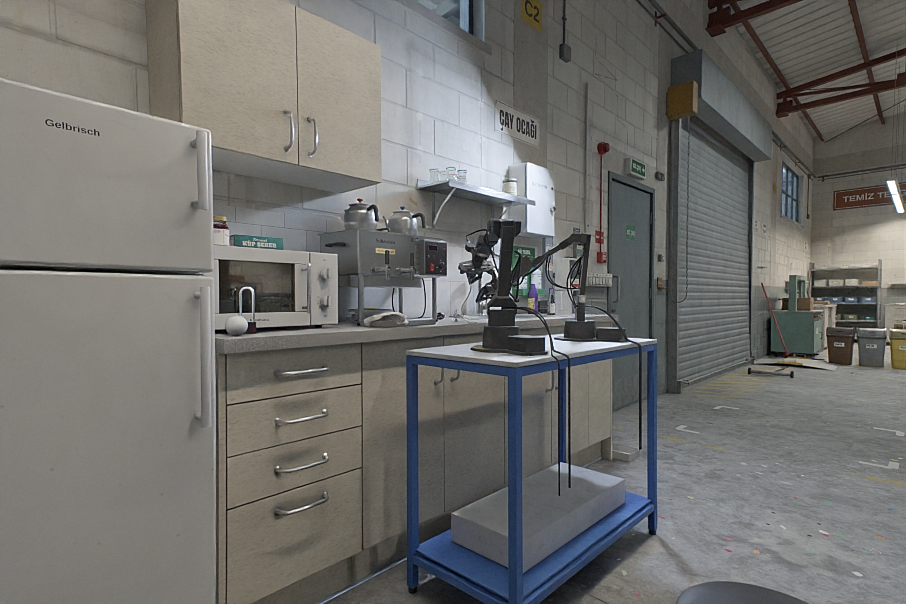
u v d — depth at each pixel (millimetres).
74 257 1059
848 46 7706
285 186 2074
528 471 2422
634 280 4675
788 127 9592
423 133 2645
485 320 2326
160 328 1176
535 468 2466
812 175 11283
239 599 1395
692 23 5618
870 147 10989
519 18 3254
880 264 10551
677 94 5018
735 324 6937
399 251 2040
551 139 3565
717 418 4158
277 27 1727
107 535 1110
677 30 5109
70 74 1562
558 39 3610
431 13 2650
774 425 3945
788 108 8653
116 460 1119
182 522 1219
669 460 3087
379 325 1799
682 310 5390
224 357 1351
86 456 1080
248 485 1406
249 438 1405
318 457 1567
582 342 1979
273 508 1461
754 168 7809
